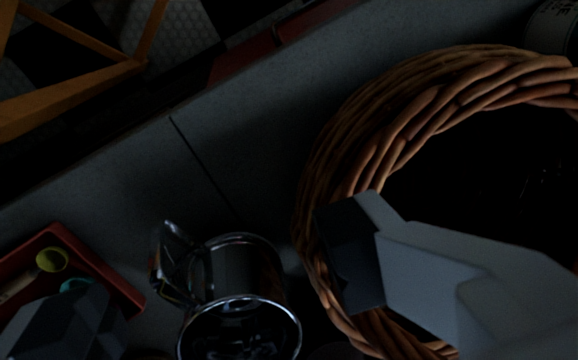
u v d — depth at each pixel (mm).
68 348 59
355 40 323
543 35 317
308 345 375
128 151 325
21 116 401
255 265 312
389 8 317
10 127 385
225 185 357
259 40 807
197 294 291
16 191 865
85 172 326
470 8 330
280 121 340
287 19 396
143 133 321
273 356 323
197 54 1146
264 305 374
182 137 331
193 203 358
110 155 324
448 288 52
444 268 51
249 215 376
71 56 1083
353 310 67
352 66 332
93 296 70
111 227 352
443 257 50
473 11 332
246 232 357
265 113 335
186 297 262
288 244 400
